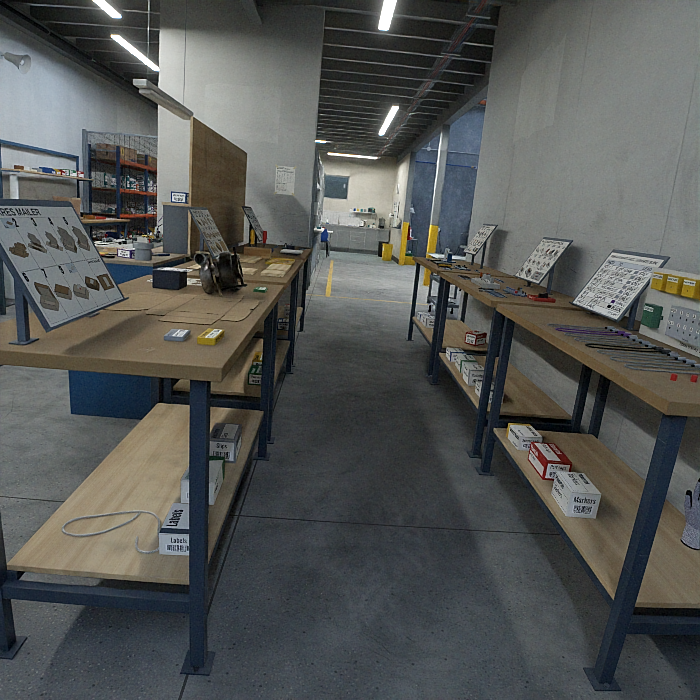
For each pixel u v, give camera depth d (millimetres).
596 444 2548
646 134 2539
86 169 7989
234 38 5357
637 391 1344
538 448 2228
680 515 1931
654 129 2473
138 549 1470
